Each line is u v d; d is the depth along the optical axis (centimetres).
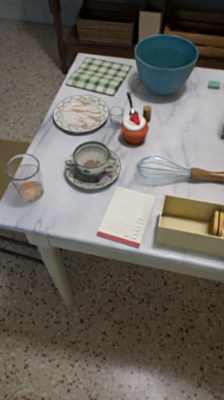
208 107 98.7
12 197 80.9
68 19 274.0
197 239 67.4
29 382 126.5
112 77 106.8
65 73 237.4
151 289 146.6
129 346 133.3
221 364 129.0
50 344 134.2
